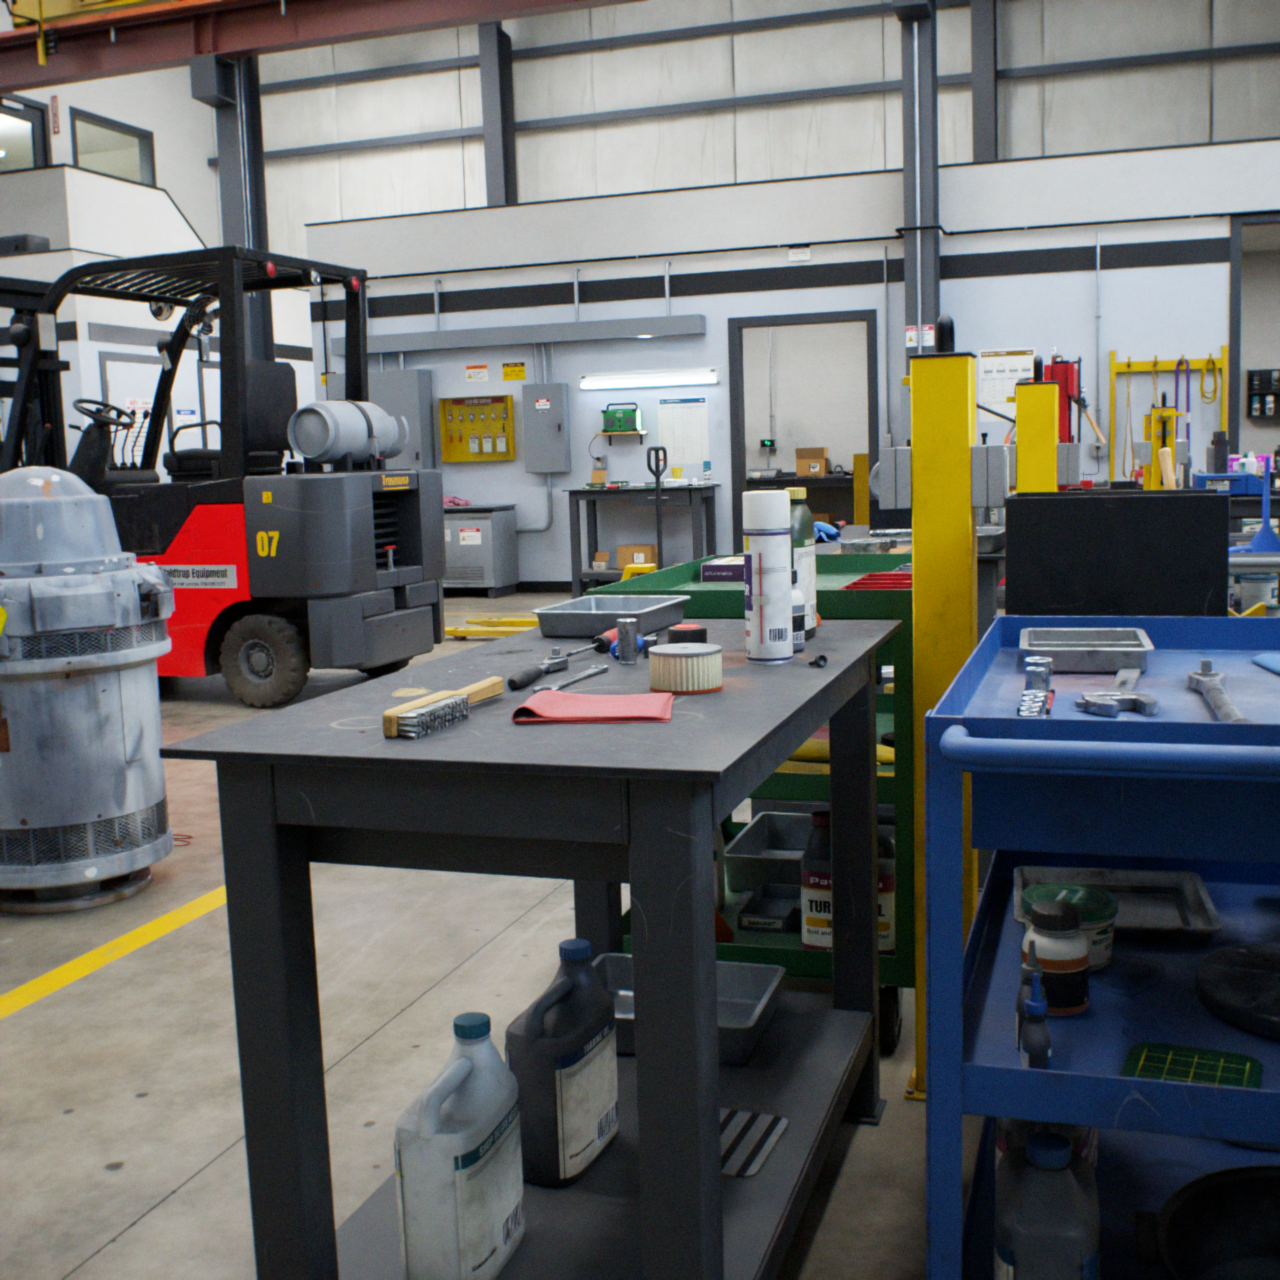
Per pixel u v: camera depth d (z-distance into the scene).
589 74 17.848
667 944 1.400
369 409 7.143
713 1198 1.456
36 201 15.198
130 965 3.344
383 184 18.886
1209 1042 1.517
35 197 15.196
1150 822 1.421
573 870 1.506
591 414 12.145
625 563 11.809
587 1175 1.897
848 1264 2.017
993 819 1.469
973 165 10.926
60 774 3.676
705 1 17.262
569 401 12.191
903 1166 2.292
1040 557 2.180
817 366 15.088
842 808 2.391
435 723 1.553
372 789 1.481
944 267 11.081
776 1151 1.947
